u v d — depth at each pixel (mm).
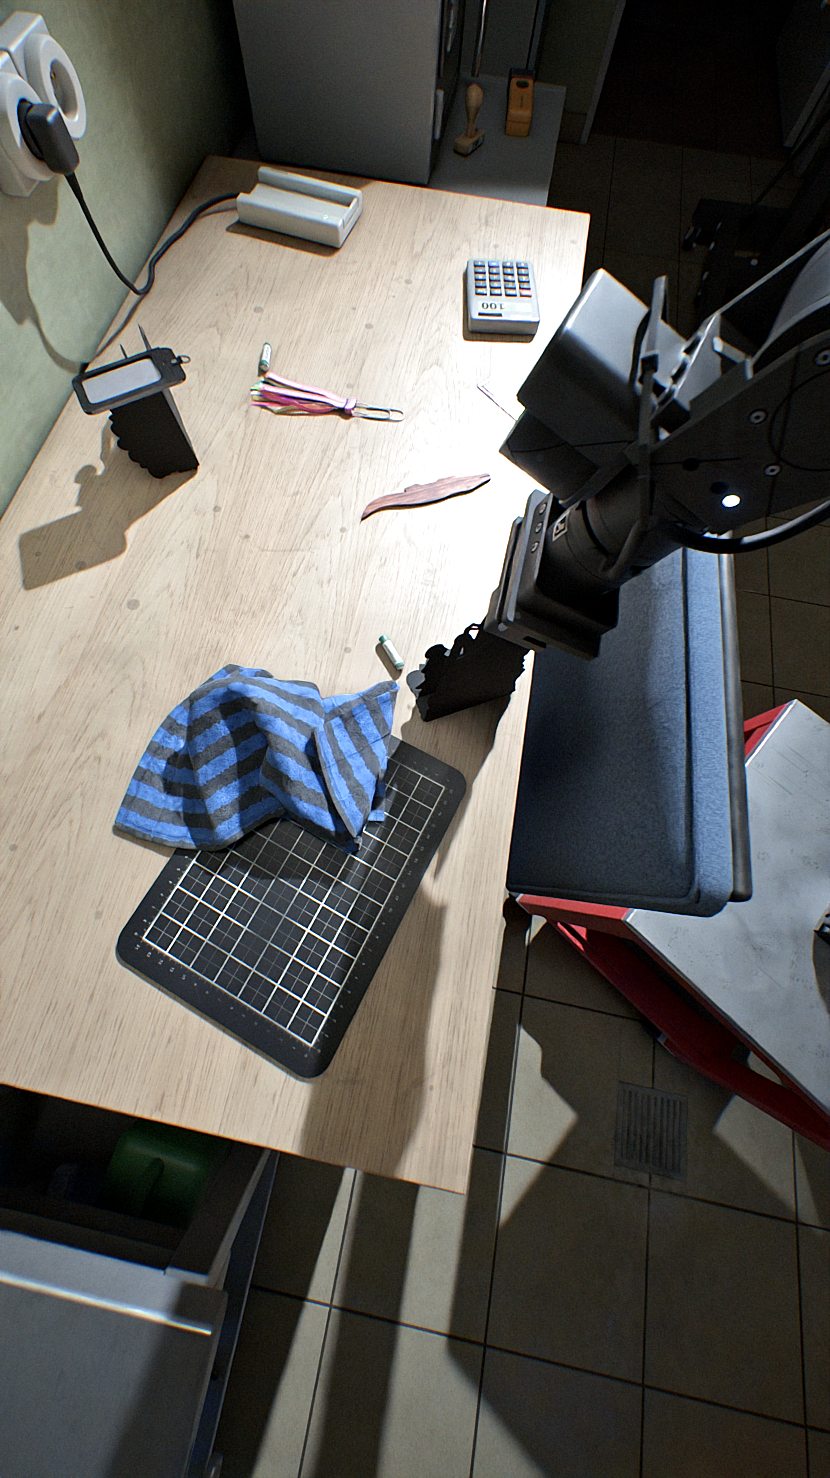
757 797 645
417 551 579
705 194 2071
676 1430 888
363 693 507
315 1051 415
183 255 736
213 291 712
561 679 627
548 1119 1031
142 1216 653
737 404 165
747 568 1480
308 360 673
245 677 457
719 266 1692
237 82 866
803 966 582
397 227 769
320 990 429
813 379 149
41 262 570
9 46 467
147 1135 693
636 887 397
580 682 572
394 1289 939
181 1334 367
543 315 713
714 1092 1053
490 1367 908
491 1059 1063
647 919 594
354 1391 894
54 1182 795
